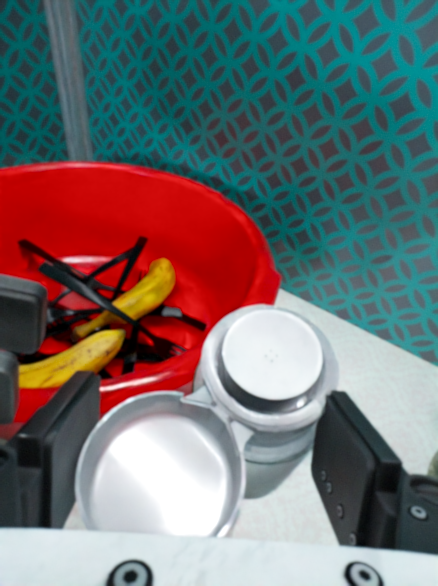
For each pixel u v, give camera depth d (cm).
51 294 51.4
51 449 8.5
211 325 50.0
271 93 44.2
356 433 9.9
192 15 45.0
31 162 62.2
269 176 49.6
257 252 40.0
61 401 9.8
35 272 53.9
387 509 8.2
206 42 45.6
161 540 5.4
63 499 9.5
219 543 5.4
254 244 41.2
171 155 57.4
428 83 35.4
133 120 58.3
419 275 44.7
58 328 44.5
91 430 11.6
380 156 40.8
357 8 35.7
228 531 32.6
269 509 34.2
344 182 44.4
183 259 55.7
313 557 5.3
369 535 8.8
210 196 48.7
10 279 12.0
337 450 10.6
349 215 46.0
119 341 39.8
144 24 49.2
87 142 65.6
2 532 5.3
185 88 50.4
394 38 35.2
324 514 34.4
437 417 43.5
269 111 45.3
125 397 25.8
